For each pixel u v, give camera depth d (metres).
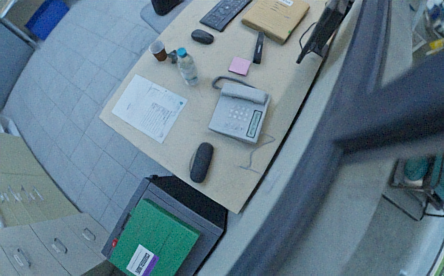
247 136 0.694
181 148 0.750
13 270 0.386
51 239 0.811
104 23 1.794
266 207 0.482
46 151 1.525
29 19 1.584
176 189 0.957
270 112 0.766
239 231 0.584
